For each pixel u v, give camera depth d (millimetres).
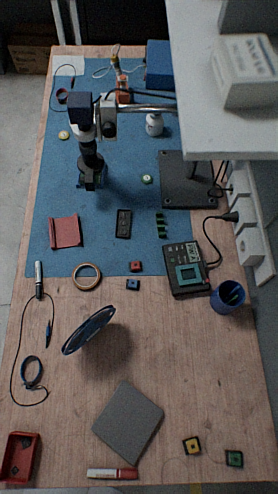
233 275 999
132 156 1208
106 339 905
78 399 835
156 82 1343
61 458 776
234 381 860
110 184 1147
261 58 447
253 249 830
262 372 872
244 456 784
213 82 490
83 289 961
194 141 434
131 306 949
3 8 2562
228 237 1059
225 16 516
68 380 855
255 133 442
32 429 803
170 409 828
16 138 2264
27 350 888
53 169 1174
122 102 1310
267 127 448
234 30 536
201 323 929
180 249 1002
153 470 768
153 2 1375
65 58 1466
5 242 1891
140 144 1236
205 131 443
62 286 973
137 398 826
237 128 446
